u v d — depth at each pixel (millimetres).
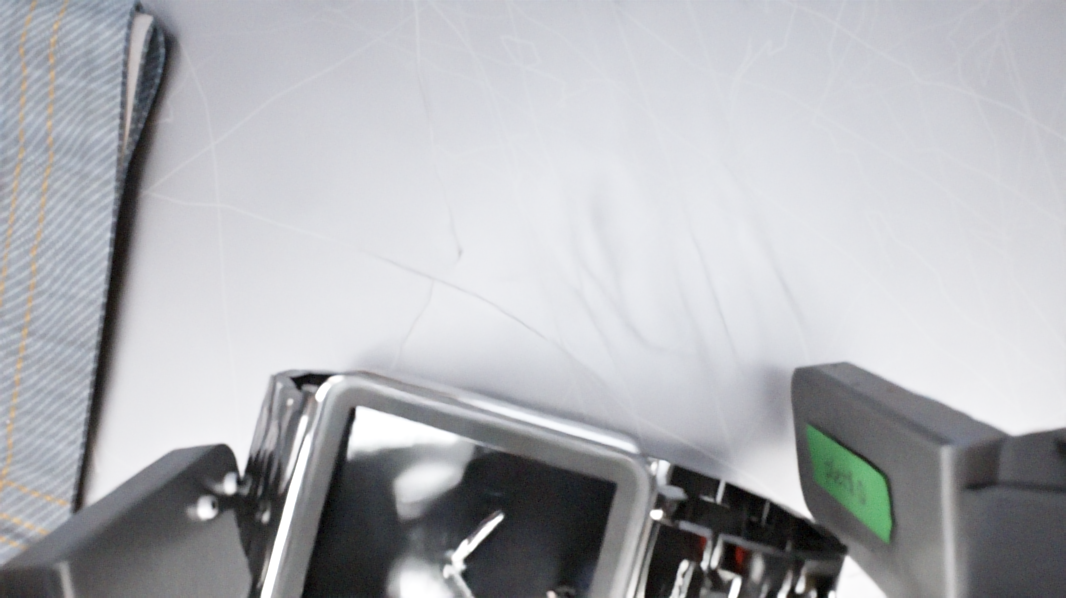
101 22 119
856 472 80
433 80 122
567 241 118
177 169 127
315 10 125
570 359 117
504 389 118
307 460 73
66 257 122
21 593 62
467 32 122
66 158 121
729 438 114
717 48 117
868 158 114
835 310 113
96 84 119
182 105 127
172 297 125
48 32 121
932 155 113
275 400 88
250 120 126
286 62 125
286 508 73
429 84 122
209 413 123
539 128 120
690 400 115
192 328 125
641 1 119
